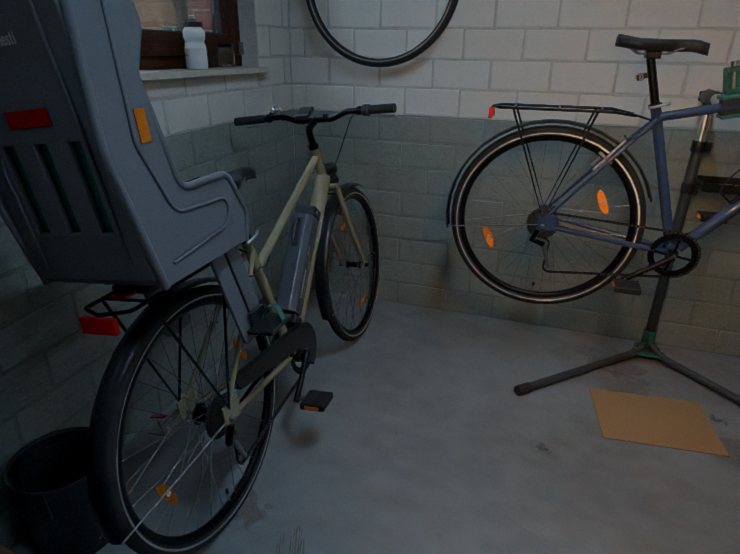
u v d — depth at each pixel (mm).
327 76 2457
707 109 1656
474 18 2167
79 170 925
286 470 1676
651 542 1446
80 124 870
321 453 1748
